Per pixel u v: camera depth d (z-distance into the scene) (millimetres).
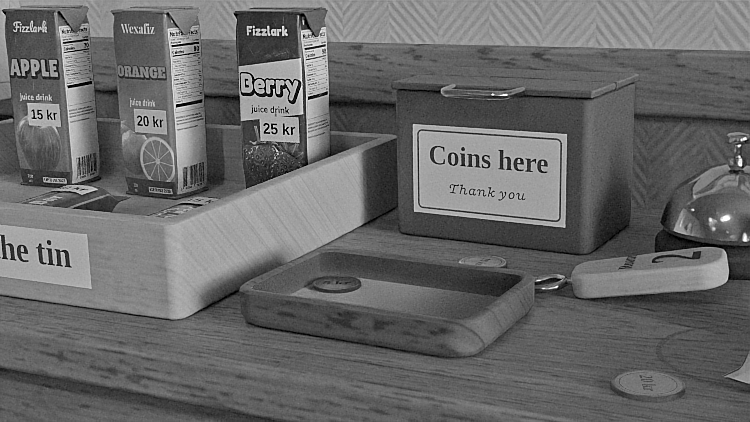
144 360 473
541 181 596
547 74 645
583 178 585
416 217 639
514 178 604
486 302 505
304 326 480
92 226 513
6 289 544
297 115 663
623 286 512
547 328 487
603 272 516
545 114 588
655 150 714
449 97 590
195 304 513
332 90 796
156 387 473
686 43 691
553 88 585
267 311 488
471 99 606
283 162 674
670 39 695
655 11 695
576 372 437
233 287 542
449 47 751
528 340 473
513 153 601
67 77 742
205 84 843
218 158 759
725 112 680
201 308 519
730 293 529
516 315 486
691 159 706
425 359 454
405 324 456
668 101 694
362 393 428
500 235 616
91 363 487
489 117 604
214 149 758
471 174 616
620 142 625
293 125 665
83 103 758
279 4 811
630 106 635
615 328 485
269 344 475
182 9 701
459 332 447
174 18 692
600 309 510
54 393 530
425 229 638
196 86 718
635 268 512
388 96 778
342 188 639
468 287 522
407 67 767
